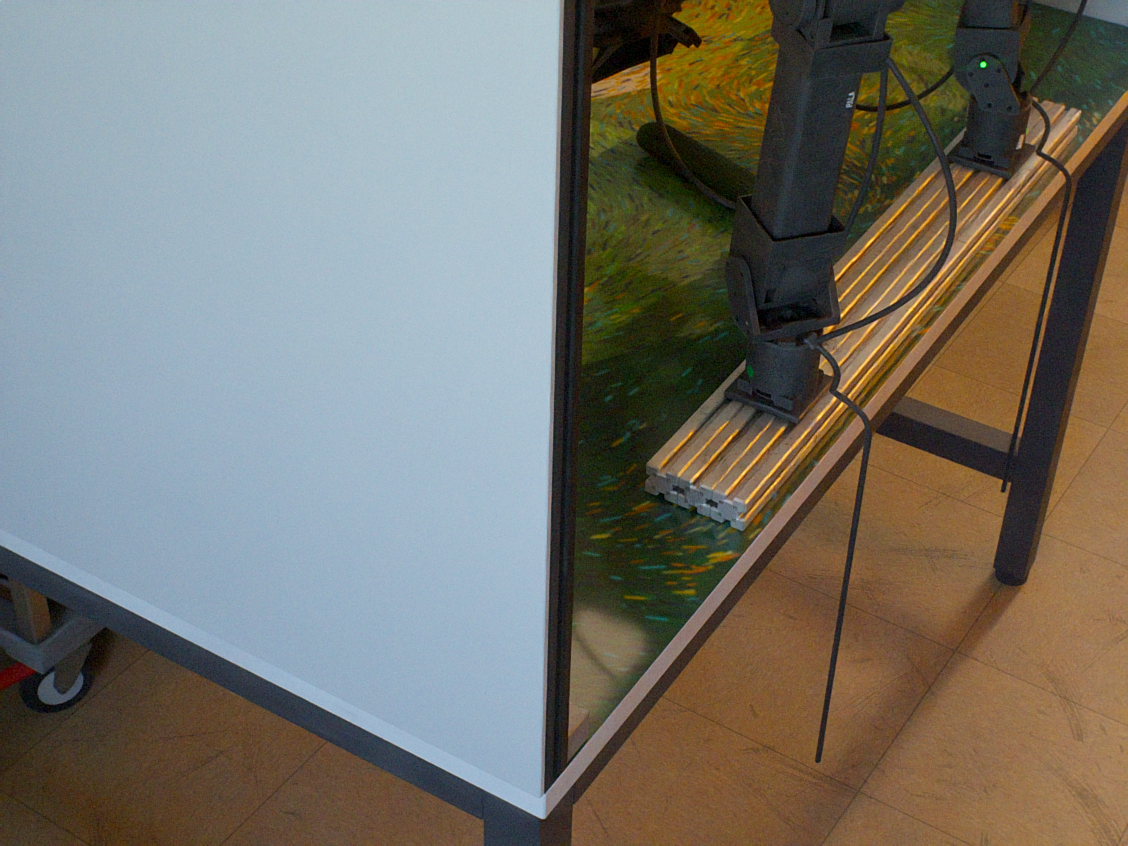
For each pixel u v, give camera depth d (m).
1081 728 2.444
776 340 1.500
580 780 1.321
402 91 0.972
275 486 1.214
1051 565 2.699
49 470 1.355
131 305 1.197
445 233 1.009
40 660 2.272
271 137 1.044
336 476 1.173
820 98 1.356
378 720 1.302
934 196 1.816
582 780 1.325
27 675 2.352
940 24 2.192
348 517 1.188
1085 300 2.353
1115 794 2.355
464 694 1.220
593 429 1.556
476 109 0.951
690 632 1.389
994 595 2.645
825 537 2.737
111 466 1.307
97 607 1.452
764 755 2.394
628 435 1.551
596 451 1.533
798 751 2.401
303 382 1.142
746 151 1.939
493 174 0.967
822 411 1.533
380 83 0.977
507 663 1.177
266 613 1.297
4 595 2.331
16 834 2.264
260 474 1.216
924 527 2.760
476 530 1.125
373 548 1.191
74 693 2.415
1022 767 2.387
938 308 1.713
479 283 1.015
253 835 2.271
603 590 1.399
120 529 1.344
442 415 1.088
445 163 0.982
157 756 2.369
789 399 1.518
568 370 1.047
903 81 1.342
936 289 1.716
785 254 1.447
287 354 1.136
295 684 1.336
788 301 1.494
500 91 0.936
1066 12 2.226
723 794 2.340
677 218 1.829
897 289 1.681
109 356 1.239
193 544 1.302
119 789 2.324
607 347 1.651
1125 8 2.188
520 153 0.950
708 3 2.223
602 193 1.864
